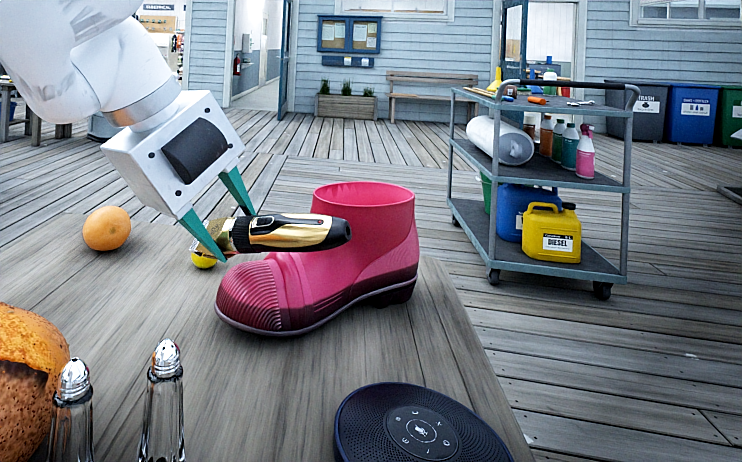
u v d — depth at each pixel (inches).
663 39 260.70
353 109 281.26
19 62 13.13
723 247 108.31
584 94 268.15
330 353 18.74
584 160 84.04
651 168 183.91
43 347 13.88
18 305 21.20
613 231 115.80
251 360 18.14
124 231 26.76
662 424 55.04
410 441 13.22
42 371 12.82
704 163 196.44
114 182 139.49
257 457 13.88
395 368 18.01
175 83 17.61
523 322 74.97
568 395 59.18
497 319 75.54
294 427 15.03
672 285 89.16
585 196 143.87
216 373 17.35
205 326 20.20
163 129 17.02
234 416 15.38
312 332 20.07
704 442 53.04
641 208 134.31
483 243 90.52
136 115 16.51
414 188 145.33
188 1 316.35
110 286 23.15
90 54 15.60
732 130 232.25
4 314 14.58
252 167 162.72
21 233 101.12
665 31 261.02
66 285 23.08
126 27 16.38
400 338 19.89
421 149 202.96
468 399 16.54
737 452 51.49
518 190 92.65
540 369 63.90
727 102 232.51
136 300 22.00
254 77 429.63
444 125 271.01
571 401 58.17
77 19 13.02
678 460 50.17
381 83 290.19
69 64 13.96
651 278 91.69
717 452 51.39
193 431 14.72
